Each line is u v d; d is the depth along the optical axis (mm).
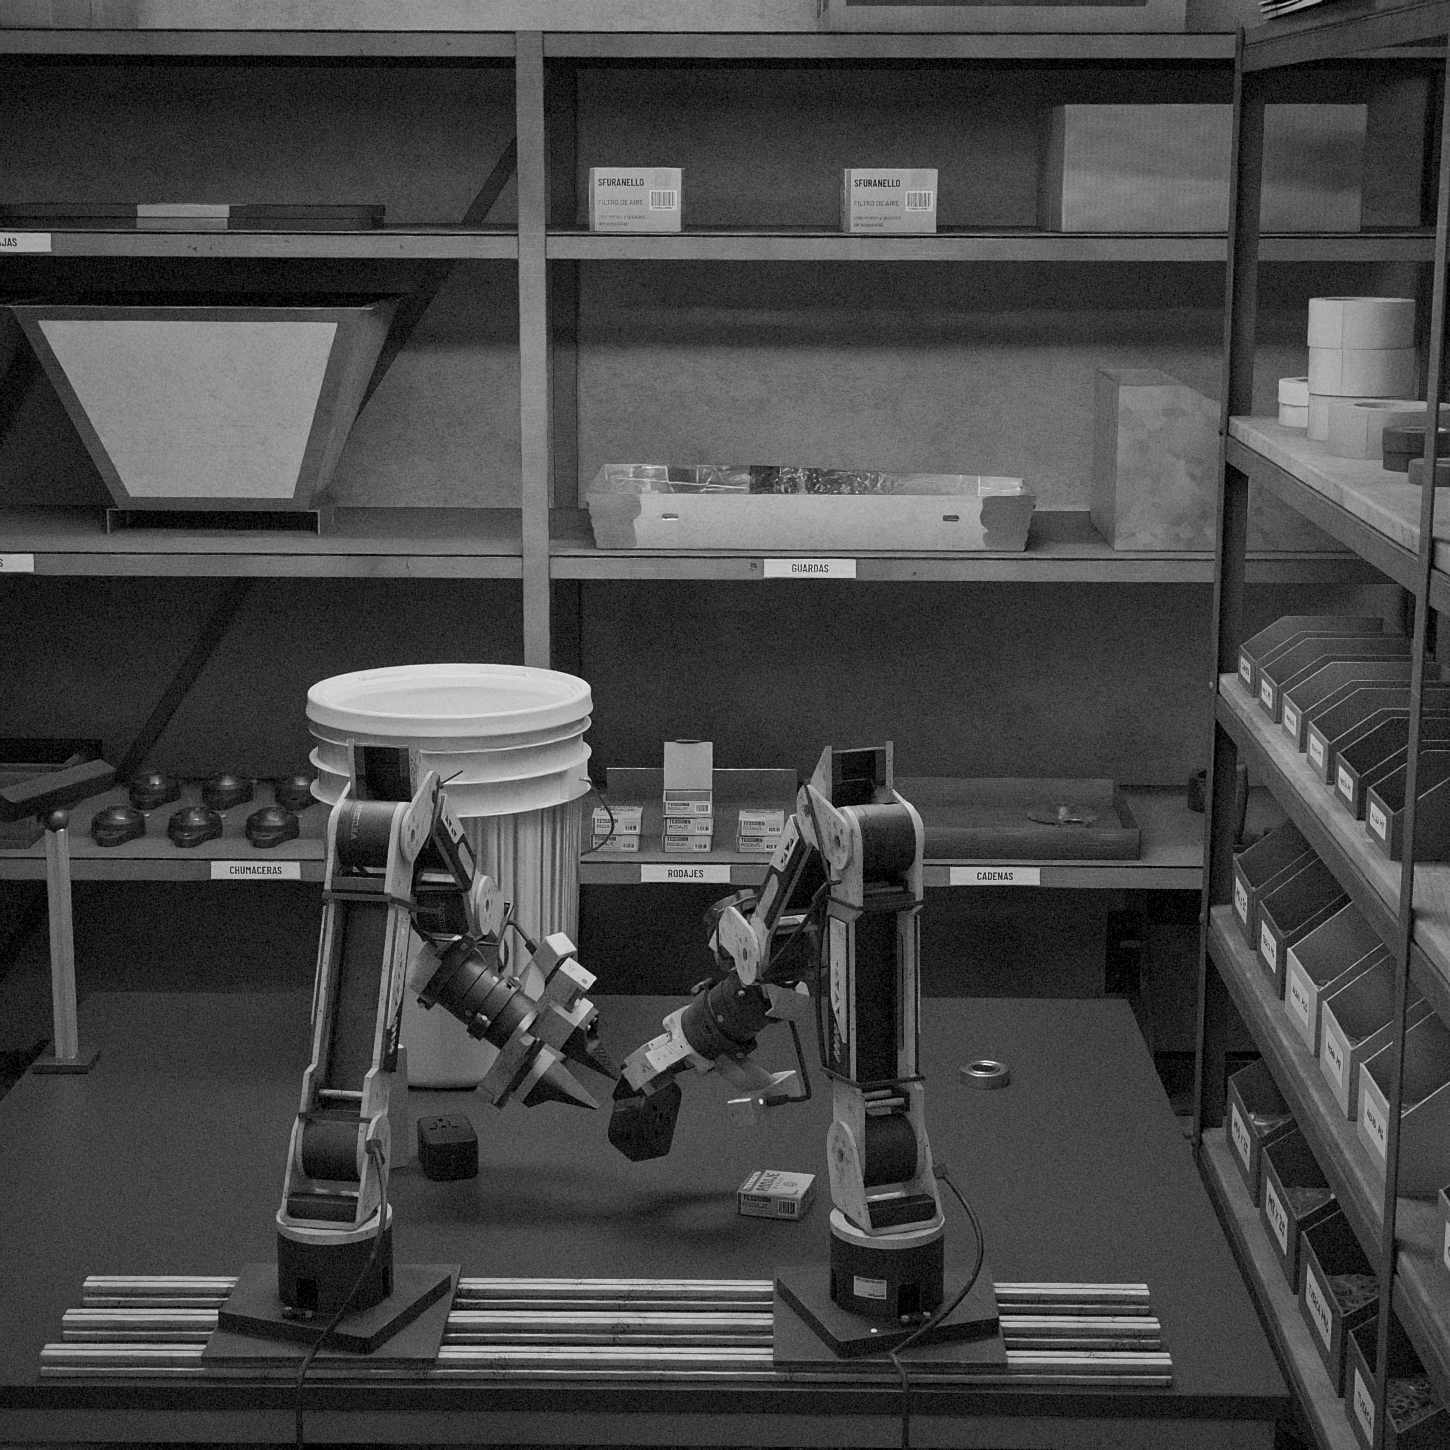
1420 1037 2487
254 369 3353
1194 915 3580
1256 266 3138
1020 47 3186
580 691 2946
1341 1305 2734
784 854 2328
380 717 2802
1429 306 3674
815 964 2268
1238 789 3407
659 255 3241
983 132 3654
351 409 3546
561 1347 2230
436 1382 2213
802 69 3624
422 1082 2894
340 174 3681
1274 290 3689
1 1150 2725
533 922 2888
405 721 2794
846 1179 2255
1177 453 3329
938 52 3189
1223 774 3259
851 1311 2246
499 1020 2549
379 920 2338
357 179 3682
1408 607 3756
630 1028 3108
